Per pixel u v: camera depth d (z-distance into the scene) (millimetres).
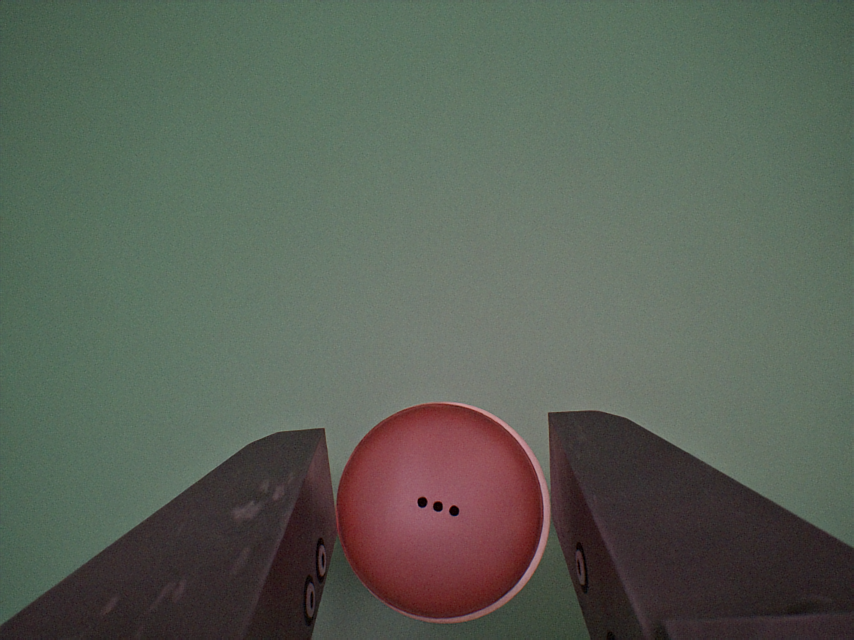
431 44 275
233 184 262
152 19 288
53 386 243
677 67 264
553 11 276
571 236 247
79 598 90
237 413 236
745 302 235
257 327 244
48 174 269
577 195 251
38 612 87
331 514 140
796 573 82
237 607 85
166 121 272
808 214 243
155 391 240
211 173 264
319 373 238
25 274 257
